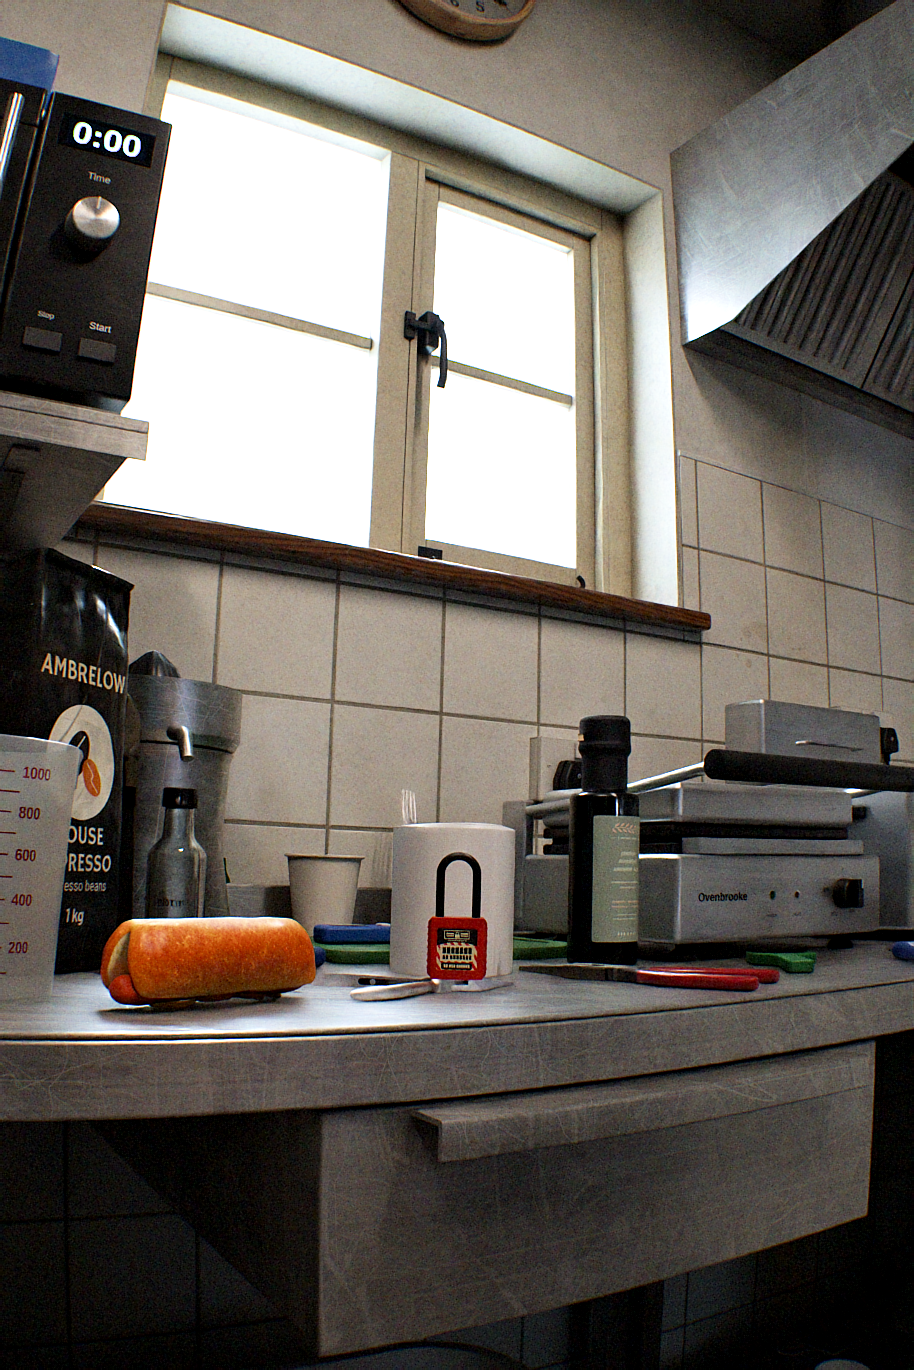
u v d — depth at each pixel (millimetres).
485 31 1589
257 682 1277
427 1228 577
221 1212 677
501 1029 615
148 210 842
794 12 1956
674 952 1014
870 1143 780
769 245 1587
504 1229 603
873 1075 789
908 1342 1475
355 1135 564
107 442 797
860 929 1121
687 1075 686
